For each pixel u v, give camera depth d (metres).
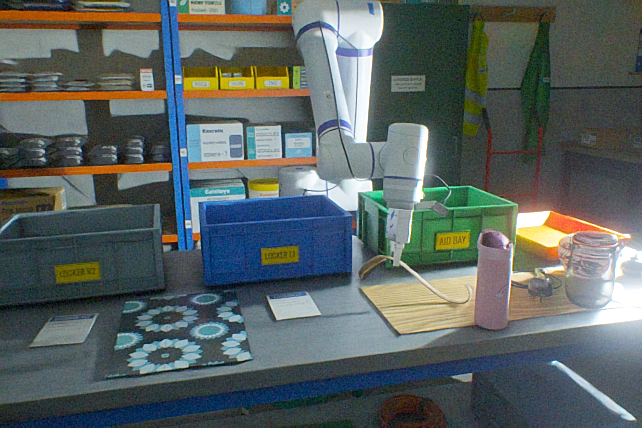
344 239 1.483
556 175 4.111
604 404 1.635
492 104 3.846
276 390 1.063
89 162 2.840
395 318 1.222
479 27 3.590
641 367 2.659
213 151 2.962
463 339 1.125
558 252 1.499
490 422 1.802
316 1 1.716
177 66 2.804
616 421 1.553
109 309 1.292
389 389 2.493
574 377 1.783
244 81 2.917
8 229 1.425
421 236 1.537
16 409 0.925
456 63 3.196
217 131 2.942
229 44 3.333
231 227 1.399
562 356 1.215
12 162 2.850
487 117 3.591
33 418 0.936
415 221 1.517
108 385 0.969
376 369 1.078
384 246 1.565
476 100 3.683
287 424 1.842
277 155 3.051
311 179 1.961
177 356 1.061
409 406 1.888
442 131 3.276
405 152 1.331
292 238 1.445
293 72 2.967
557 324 1.189
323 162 1.420
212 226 1.376
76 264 1.319
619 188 4.277
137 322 1.212
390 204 1.364
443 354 1.108
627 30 3.966
